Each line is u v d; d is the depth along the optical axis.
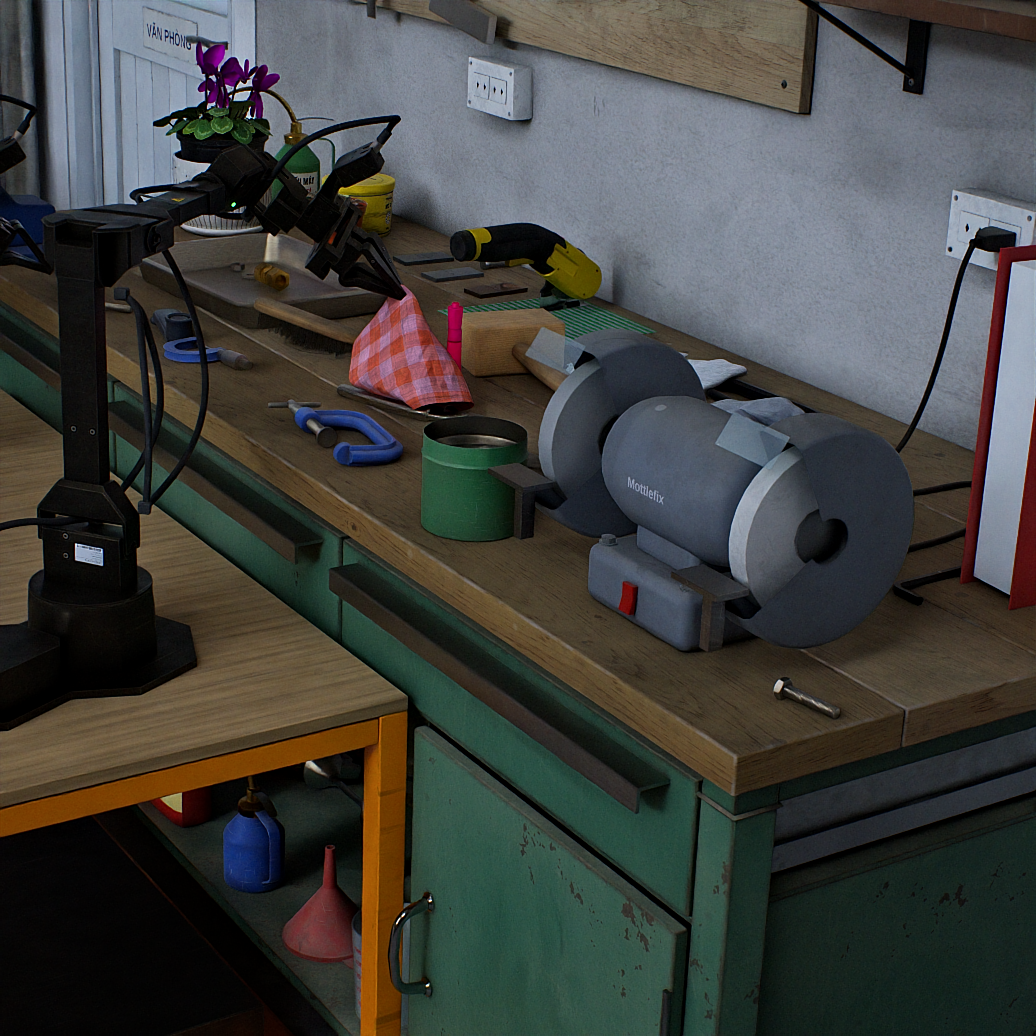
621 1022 1.832
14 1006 2.289
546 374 2.406
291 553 2.204
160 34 4.150
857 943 1.867
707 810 1.693
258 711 2.035
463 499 1.985
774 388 2.516
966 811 1.909
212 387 2.433
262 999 2.759
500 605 1.864
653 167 2.745
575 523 1.901
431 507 2.007
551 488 1.940
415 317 2.346
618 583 1.827
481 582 1.905
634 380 1.885
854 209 2.428
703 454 1.738
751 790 1.620
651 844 1.768
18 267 2.927
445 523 2.000
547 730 1.816
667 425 1.788
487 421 2.061
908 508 1.723
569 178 2.915
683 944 1.747
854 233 2.435
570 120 2.890
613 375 1.870
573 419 1.881
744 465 1.721
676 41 2.629
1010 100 2.196
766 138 2.542
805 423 1.666
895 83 2.338
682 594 1.757
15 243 2.974
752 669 1.749
